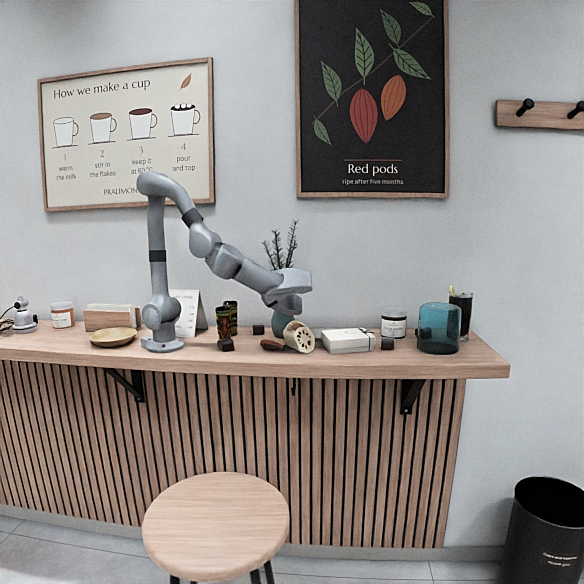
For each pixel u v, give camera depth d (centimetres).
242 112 119.8
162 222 103.9
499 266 120.3
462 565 138.6
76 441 147.3
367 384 130.1
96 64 121.2
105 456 147.0
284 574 138.6
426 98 112.7
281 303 107.7
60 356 105.1
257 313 131.1
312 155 119.4
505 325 123.4
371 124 115.9
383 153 117.1
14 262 137.6
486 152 114.4
